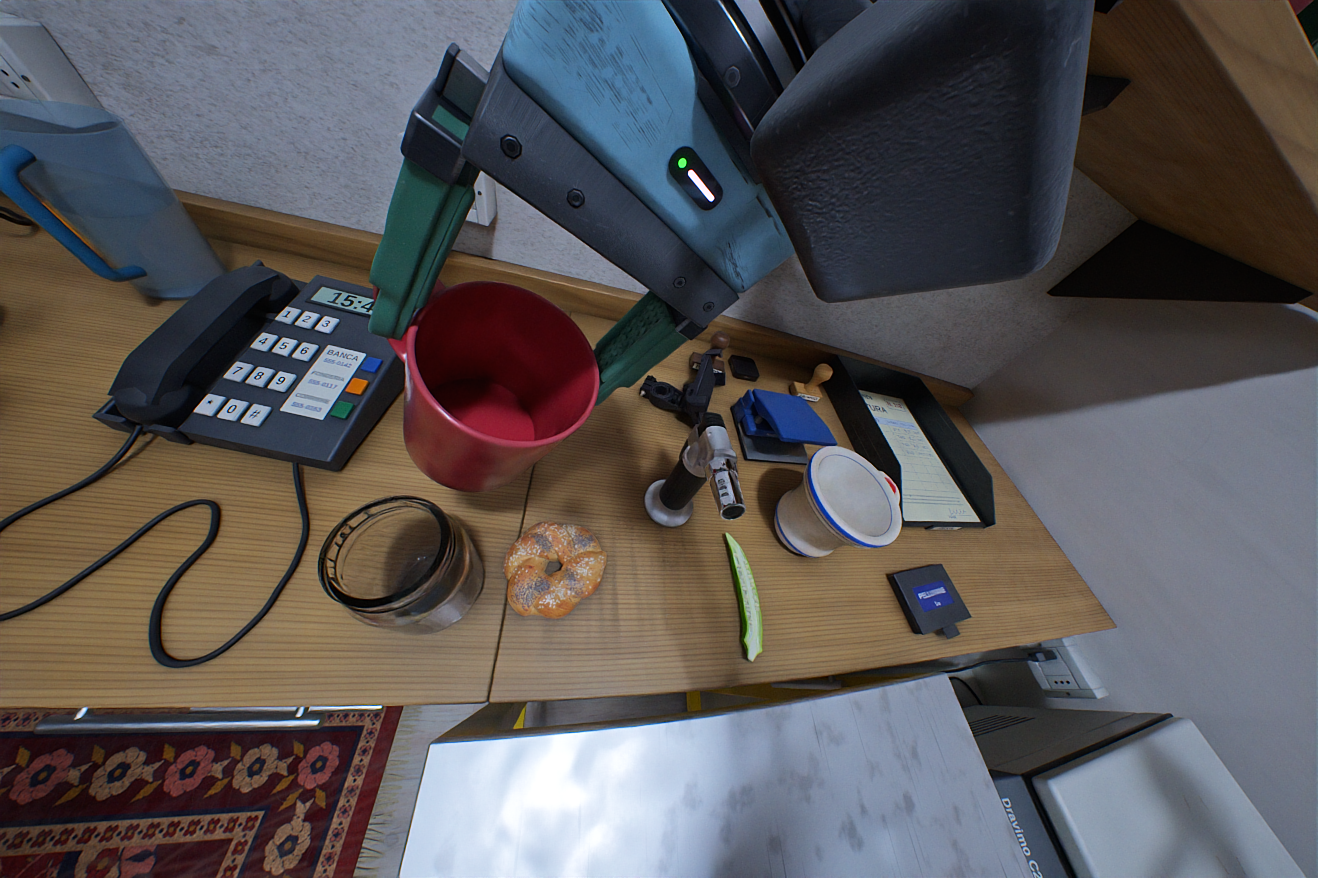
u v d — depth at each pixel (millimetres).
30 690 162
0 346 254
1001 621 431
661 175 80
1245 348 429
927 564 454
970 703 645
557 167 74
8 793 508
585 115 66
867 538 301
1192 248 415
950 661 752
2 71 257
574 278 525
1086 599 520
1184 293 419
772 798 220
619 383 168
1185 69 155
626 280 540
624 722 245
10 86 264
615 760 209
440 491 314
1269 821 355
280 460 281
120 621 190
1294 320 394
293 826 606
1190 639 440
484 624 261
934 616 386
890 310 606
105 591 196
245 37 286
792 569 383
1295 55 138
